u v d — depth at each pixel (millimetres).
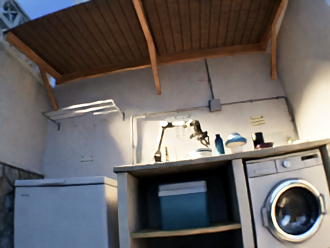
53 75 2590
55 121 2568
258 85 2343
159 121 2357
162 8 1882
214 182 2034
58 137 2475
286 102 2187
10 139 1889
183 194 1572
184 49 2560
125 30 2124
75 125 2499
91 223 1455
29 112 2237
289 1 1720
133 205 1592
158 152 1946
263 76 2376
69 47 2252
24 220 1523
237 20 2093
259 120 2189
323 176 1358
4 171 1717
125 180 1520
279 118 2164
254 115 2221
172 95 2452
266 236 1286
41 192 1596
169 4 1841
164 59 2604
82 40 2175
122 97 2542
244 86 2364
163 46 2465
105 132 2404
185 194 1570
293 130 2083
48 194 1582
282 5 1748
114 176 2200
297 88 1947
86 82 2715
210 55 2531
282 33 2037
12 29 1792
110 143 2345
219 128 2227
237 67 2469
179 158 2165
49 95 2515
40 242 1440
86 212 1490
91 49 2353
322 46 1400
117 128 2400
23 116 2128
